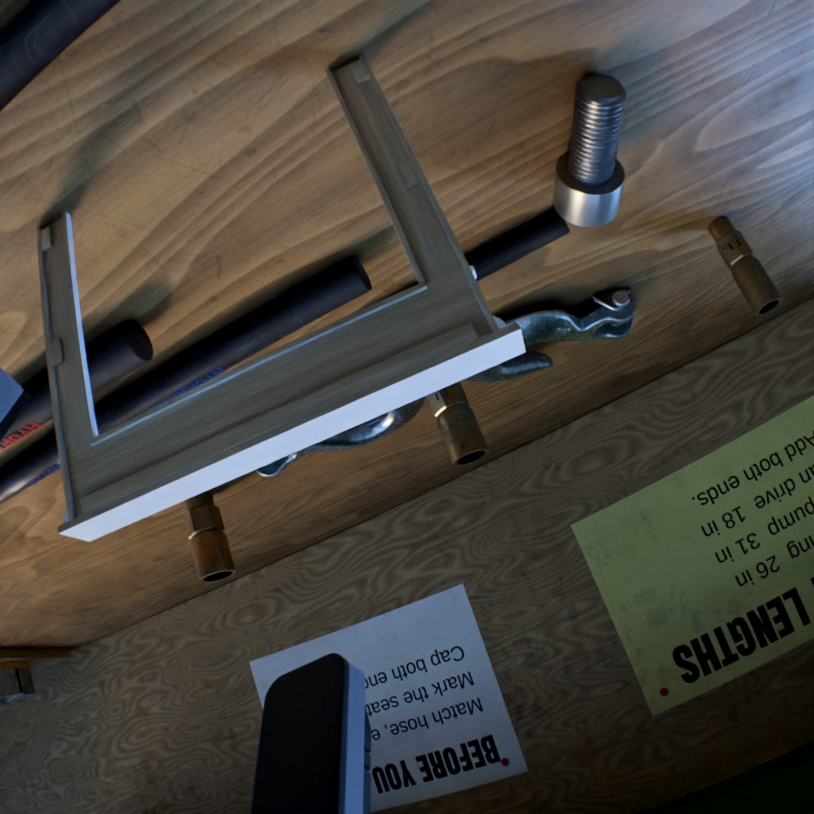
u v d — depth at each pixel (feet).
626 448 2.055
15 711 2.858
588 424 2.120
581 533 2.051
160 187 0.765
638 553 1.968
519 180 0.985
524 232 1.076
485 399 1.727
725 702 1.761
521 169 0.963
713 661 1.804
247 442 0.585
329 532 2.344
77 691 2.715
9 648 2.433
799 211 1.360
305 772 0.385
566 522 2.079
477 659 2.087
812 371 1.866
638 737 1.837
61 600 2.072
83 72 0.586
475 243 1.099
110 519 0.619
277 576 2.438
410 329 0.584
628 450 2.051
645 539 1.969
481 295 0.572
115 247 0.824
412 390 0.591
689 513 1.933
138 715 2.555
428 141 0.853
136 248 0.841
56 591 1.972
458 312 0.578
